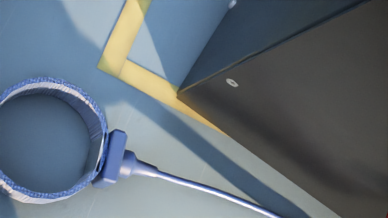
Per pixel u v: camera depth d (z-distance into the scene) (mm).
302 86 251
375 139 257
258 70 259
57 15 321
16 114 300
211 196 332
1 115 297
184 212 324
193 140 336
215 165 337
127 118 323
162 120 331
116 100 323
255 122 308
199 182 331
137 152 321
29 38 312
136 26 337
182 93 325
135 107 326
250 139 331
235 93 291
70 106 312
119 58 329
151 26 342
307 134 288
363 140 263
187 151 333
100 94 320
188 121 337
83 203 303
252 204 335
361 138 263
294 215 350
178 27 349
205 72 307
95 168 289
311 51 225
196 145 336
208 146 338
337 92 240
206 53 333
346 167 297
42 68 311
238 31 301
